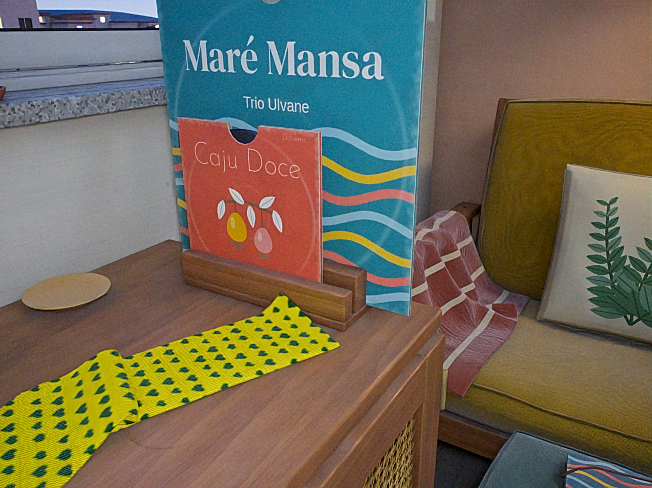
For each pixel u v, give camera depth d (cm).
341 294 54.7
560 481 84.0
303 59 54.0
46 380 48.6
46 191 65.3
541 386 101.0
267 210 58.3
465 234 137.1
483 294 135.1
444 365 107.4
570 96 144.0
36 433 41.8
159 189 79.8
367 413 48.0
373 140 52.7
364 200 55.2
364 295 58.1
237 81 59.0
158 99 72.9
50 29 74.2
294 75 55.1
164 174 80.0
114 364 47.6
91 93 65.2
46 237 66.4
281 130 54.3
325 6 51.1
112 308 60.8
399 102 50.2
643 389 99.5
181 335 55.4
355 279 55.9
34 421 43.1
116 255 75.5
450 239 126.7
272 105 57.6
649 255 111.1
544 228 132.2
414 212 52.9
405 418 53.7
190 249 66.0
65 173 66.9
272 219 58.4
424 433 60.0
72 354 52.4
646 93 135.2
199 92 62.3
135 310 60.4
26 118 58.7
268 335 54.7
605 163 124.1
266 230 59.3
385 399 49.8
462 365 106.3
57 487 37.0
